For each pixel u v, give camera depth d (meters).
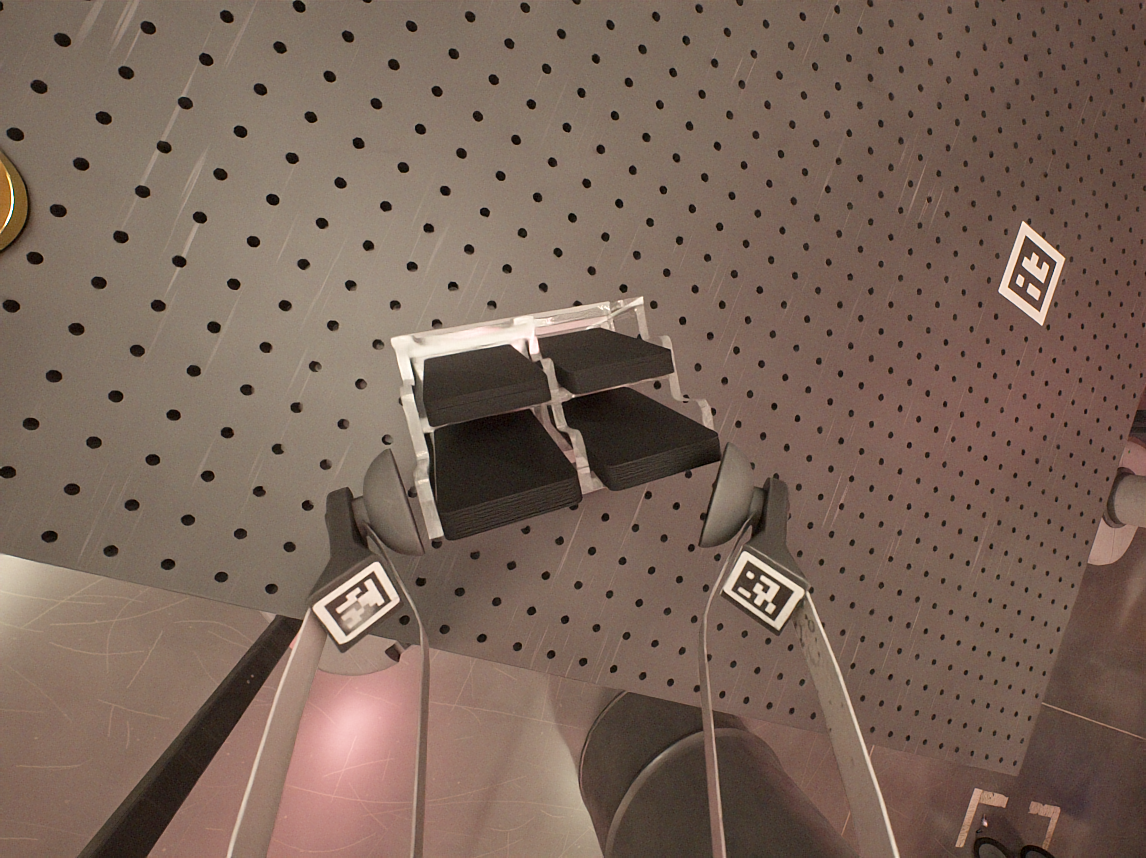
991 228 0.377
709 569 0.312
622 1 0.267
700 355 0.299
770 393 0.318
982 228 0.374
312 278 0.227
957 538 0.389
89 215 0.199
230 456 0.221
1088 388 0.434
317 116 0.223
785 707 0.341
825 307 0.329
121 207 0.202
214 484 0.219
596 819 0.950
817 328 0.327
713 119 0.290
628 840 0.823
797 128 0.311
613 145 0.271
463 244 0.248
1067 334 0.418
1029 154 0.386
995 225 0.379
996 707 0.421
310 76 0.221
